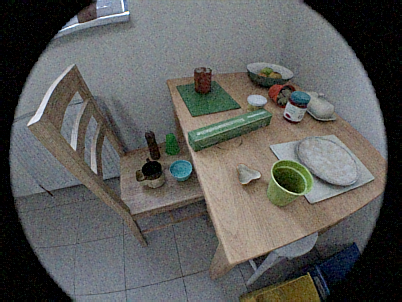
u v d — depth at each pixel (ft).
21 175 3.458
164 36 2.444
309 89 2.710
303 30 2.445
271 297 2.630
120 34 2.250
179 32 2.456
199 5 2.232
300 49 2.648
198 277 2.912
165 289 2.766
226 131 1.681
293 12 2.482
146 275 2.917
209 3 2.238
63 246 3.174
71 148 1.312
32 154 2.870
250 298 2.046
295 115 1.906
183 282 2.853
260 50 2.986
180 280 2.874
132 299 2.626
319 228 1.135
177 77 2.993
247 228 1.158
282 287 2.696
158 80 2.939
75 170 1.374
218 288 2.782
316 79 2.518
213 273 2.388
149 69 2.757
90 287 2.692
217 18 2.427
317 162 1.530
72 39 2.065
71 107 2.508
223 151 1.682
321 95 2.046
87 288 2.671
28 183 3.709
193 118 2.081
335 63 2.101
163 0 2.071
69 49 2.151
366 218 2.029
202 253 3.206
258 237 1.113
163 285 2.811
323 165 1.504
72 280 2.728
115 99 2.964
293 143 1.734
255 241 1.095
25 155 2.807
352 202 1.263
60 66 2.273
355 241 2.229
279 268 2.972
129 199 2.377
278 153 1.632
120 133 3.522
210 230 3.520
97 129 2.184
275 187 1.147
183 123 2.009
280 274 2.897
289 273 2.896
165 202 2.348
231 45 2.802
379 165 1.540
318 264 2.193
